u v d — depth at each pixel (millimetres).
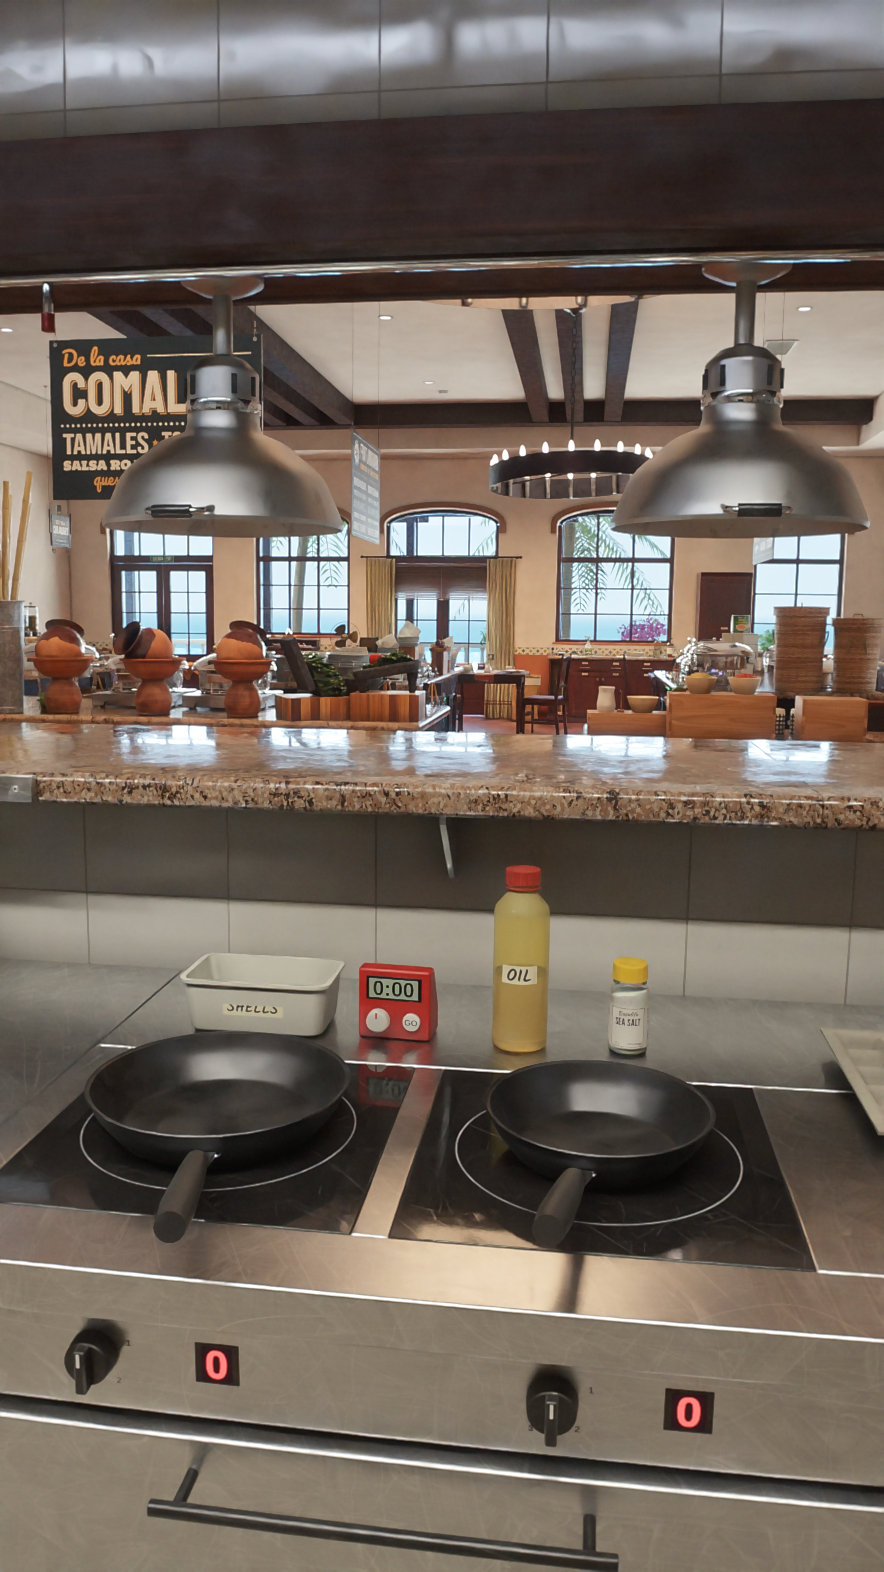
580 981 1458
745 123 1266
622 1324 766
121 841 1517
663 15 1284
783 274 1416
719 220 1284
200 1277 810
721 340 10650
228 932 1515
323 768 1452
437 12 1317
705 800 1276
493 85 1320
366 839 1470
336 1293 794
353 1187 943
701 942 1429
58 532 13509
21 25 1384
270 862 1493
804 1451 793
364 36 1332
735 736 4309
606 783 1345
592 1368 806
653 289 1518
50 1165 973
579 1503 809
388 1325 790
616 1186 935
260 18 1345
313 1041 1270
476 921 1466
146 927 1530
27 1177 951
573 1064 1102
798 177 1266
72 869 1533
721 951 1427
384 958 1490
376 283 1516
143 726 1983
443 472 15599
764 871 1406
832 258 1313
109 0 1366
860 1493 795
